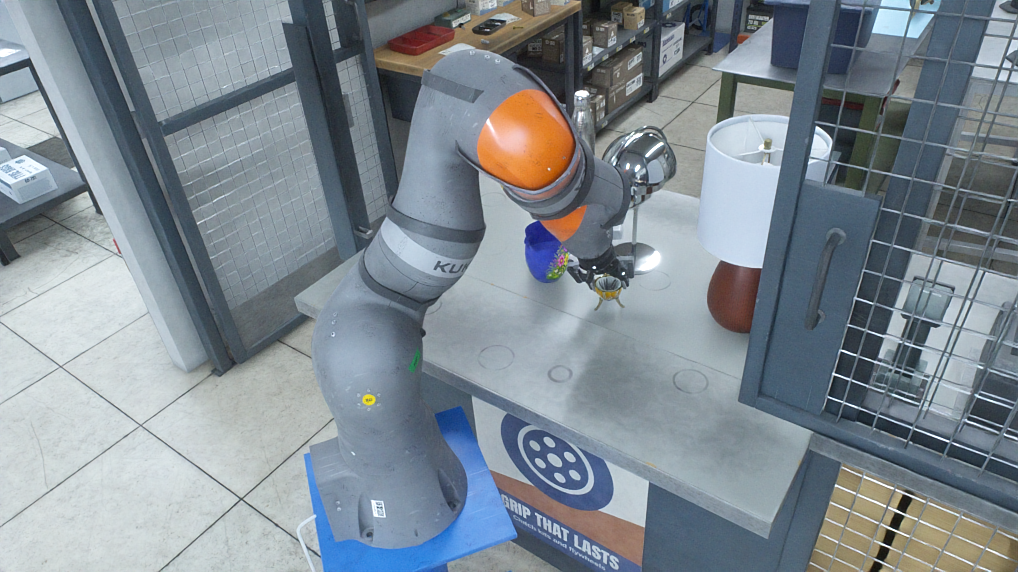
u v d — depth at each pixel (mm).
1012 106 4231
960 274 1530
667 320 1481
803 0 2478
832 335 1072
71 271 3543
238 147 2748
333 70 1536
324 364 1032
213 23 2509
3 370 2975
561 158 876
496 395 1353
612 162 1451
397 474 1174
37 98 5557
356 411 1038
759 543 1486
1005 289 1481
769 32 2948
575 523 1878
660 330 1458
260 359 2913
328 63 1519
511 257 1704
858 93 2420
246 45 2641
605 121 4192
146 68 2365
